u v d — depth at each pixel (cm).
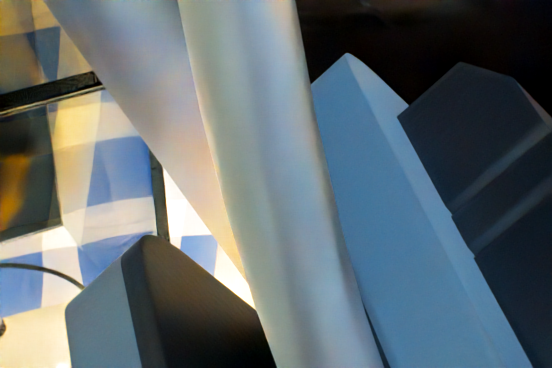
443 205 8.7
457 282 7.6
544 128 8.5
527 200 8.3
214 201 9.9
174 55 8.7
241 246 6.8
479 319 7.3
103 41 11.3
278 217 6.5
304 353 7.0
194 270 10.4
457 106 9.2
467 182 8.7
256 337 10.5
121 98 12.5
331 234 6.7
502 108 8.9
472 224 8.4
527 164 8.4
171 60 8.9
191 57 6.3
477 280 7.9
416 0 30.1
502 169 8.6
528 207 8.3
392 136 8.9
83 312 9.9
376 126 8.9
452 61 28.1
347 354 7.0
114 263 10.0
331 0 29.8
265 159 6.4
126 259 9.9
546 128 8.5
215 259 47.1
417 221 8.1
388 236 8.2
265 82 6.2
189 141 9.6
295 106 6.3
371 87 9.6
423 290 7.7
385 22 29.3
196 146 9.4
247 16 6.1
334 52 27.7
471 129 9.0
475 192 8.7
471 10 29.8
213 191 9.7
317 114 9.4
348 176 8.8
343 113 9.2
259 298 6.9
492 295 8.0
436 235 7.9
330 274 6.8
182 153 10.2
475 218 8.5
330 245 6.7
